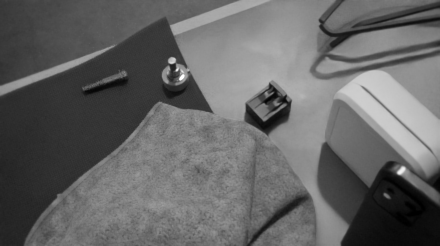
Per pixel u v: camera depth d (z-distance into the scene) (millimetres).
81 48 1621
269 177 453
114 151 486
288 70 522
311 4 553
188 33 544
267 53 531
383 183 313
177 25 548
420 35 533
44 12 1681
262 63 527
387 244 374
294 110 504
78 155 493
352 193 469
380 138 400
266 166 460
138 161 474
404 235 345
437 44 528
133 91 518
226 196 421
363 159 442
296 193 448
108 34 1639
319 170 479
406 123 397
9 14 1683
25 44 1635
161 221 399
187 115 486
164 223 398
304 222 447
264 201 438
